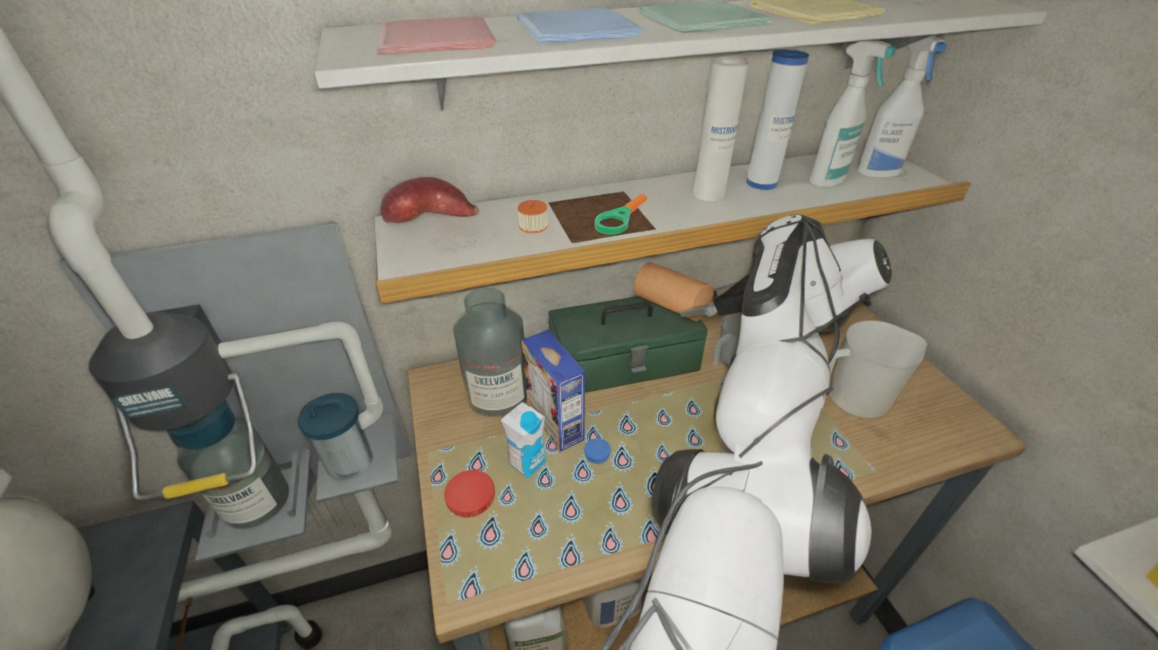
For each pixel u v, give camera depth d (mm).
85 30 753
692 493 509
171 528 1248
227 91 846
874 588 1575
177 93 828
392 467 1229
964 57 1118
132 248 945
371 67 666
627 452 1106
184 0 765
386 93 915
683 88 1069
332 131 926
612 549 950
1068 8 932
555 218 1031
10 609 838
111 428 1152
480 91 958
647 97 1058
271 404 1224
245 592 1531
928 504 1442
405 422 1401
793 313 651
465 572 919
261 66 839
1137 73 862
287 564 1378
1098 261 963
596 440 1110
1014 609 1259
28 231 881
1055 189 1006
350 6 827
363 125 935
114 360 860
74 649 1055
